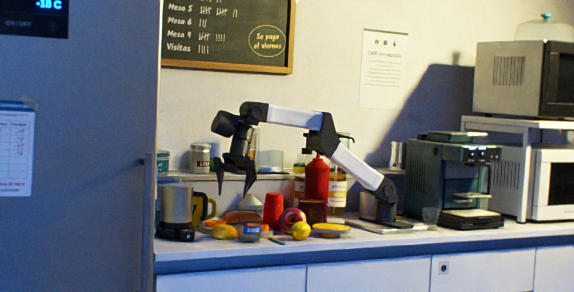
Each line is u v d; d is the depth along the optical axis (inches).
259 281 88.19
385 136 124.29
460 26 129.59
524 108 113.22
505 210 117.02
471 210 108.92
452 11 128.51
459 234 101.00
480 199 110.79
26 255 71.95
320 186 102.77
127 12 74.44
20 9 69.74
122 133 75.25
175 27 105.55
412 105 126.30
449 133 107.36
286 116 95.25
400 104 125.07
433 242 98.76
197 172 104.24
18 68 70.16
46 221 72.54
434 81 128.01
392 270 97.05
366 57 121.17
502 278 106.12
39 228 72.30
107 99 74.26
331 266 92.66
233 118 92.80
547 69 109.68
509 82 115.68
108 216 75.32
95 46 73.27
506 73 116.19
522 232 106.04
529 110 112.42
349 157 99.21
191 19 106.54
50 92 71.68
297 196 106.75
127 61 74.86
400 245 96.33
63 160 72.79
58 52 71.71
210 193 103.28
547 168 111.93
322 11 116.76
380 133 123.78
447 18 128.14
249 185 93.55
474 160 104.89
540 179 111.49
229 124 92.26
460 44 129.93
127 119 75.36
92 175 74.22
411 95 126.03
